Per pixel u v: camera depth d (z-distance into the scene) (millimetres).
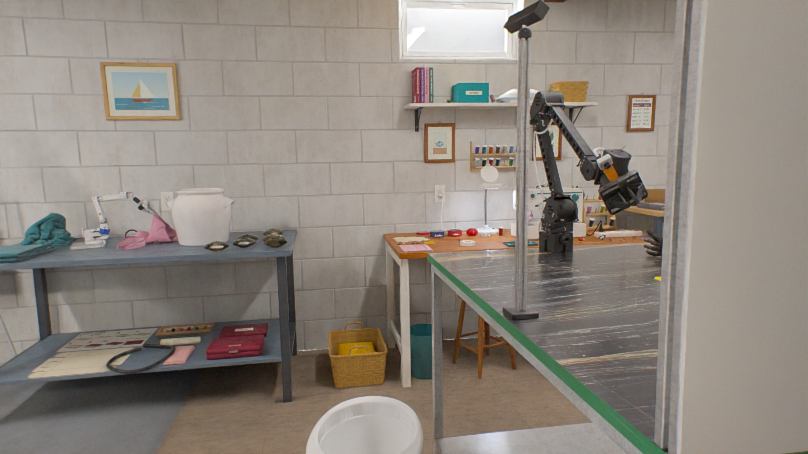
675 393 606
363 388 2874
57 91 3025
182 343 2905
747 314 595
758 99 562
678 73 580
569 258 1749
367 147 3337
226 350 2692
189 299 3289
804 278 601
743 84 557
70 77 3029
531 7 1026
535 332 1043
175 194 3195
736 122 561
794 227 590
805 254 597
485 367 3125
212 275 3292
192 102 3142
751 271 588
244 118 3199
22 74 2988
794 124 573
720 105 555
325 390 2860
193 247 2736
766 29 553
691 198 567
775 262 592
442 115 3386
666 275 611
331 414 1785
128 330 3181
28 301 3148
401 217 3432
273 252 2590
